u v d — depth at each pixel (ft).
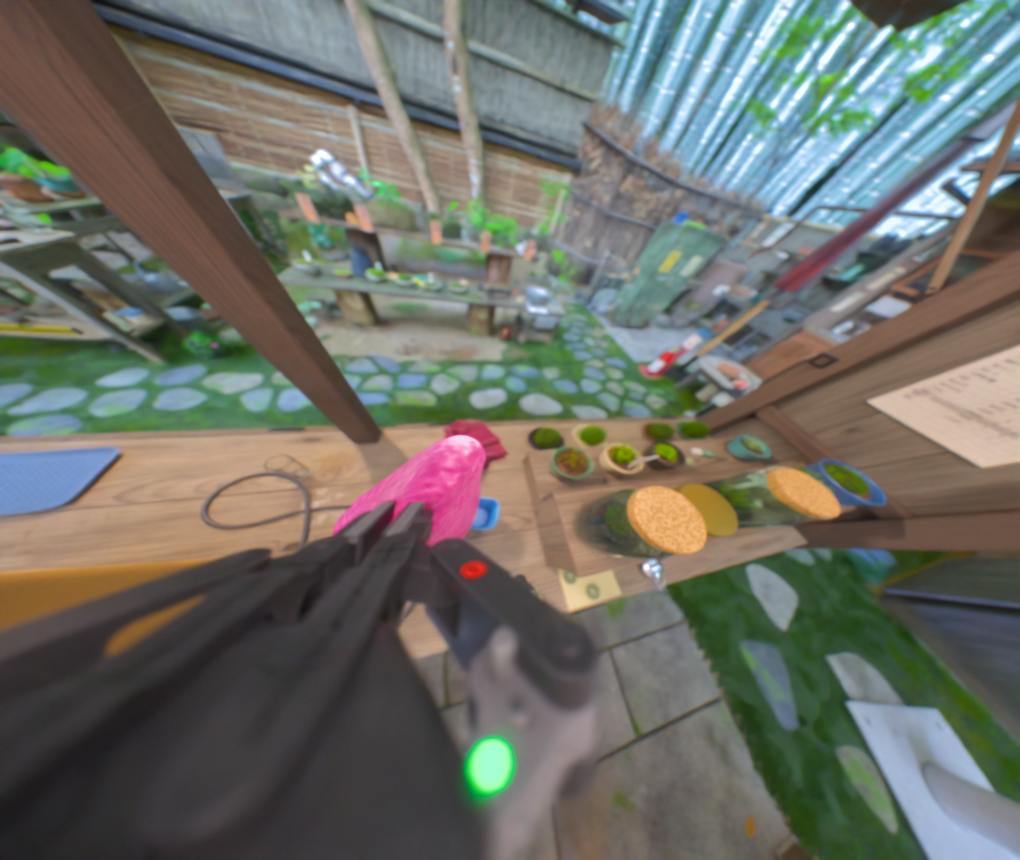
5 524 1.164
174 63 6.923
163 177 0.514
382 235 10.732
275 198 9.406
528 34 7.463
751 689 3.085
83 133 0.450
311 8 6.573
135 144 0.471
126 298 4.766
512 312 10.076
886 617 4.088
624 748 2.555
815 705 3.098
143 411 4.064
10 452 1.368
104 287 4.542
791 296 9.944
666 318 13.344
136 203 0.540
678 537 0.777
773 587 4.060
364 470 1.698
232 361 5.202
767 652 3.397
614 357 8.983
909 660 3.685
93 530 1.210
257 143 8.489
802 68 11.644
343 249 10.201
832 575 4.442
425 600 0.238
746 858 2.235
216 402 4.450
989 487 1.428
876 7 1.496
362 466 1.716
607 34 7.573
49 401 3.876
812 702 3.113
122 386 4.307
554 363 7.820
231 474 1.513
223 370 4.980
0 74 0.390
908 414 1.673
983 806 2.477
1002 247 6.124
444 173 9.857
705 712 2.857
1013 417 1.362
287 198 9.639
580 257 12.550
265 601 0.167
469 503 0.645
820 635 3.686
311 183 7.167
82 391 4.097
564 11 7.124
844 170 17.936
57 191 4.242
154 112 0.497
